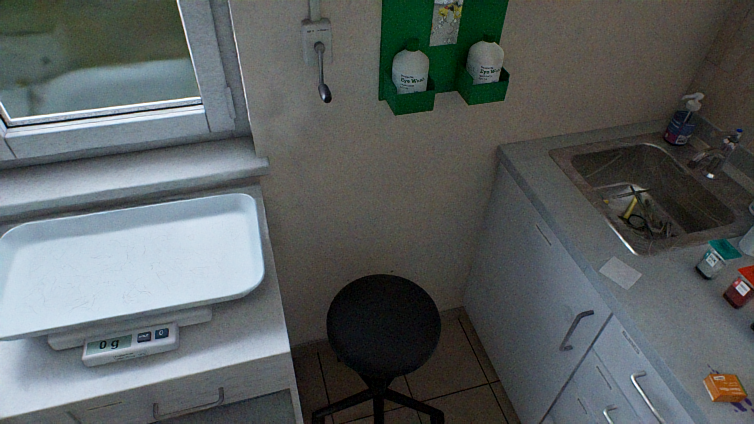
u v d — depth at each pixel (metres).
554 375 1.373
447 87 1.218
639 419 1.064
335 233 1.486
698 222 1.335
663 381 0.971
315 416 1.692
